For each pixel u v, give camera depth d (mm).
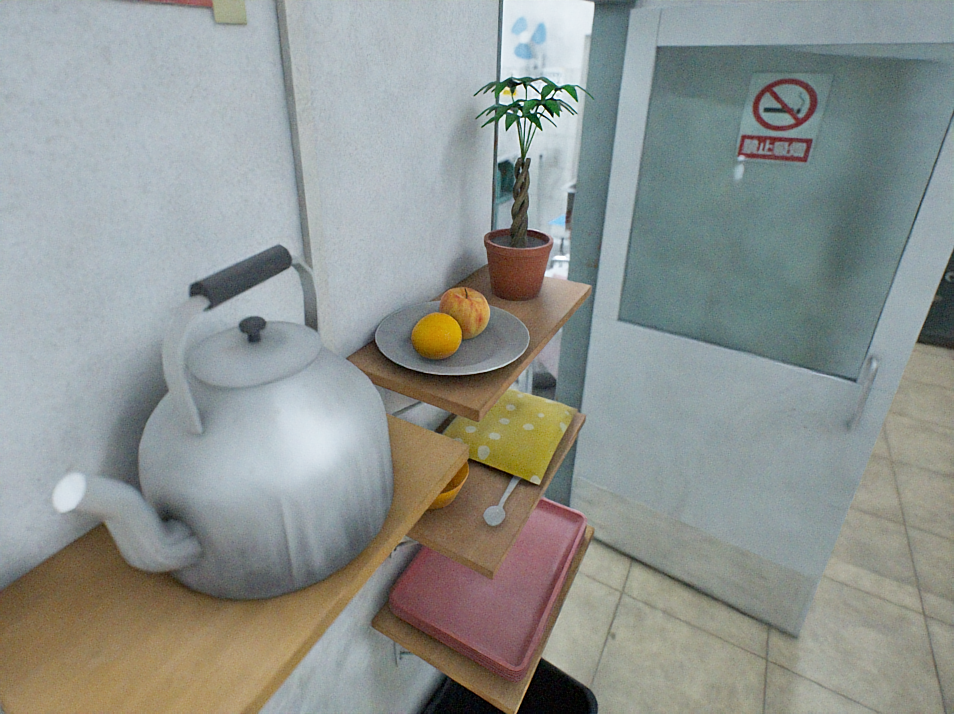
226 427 403
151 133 465
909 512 2497
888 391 1535
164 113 471
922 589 2140
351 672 980
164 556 377
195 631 403
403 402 937
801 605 1901
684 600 2101
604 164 1839
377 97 710
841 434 1644
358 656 990
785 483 1792
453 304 777
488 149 1012
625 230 1824
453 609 990
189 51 479
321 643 872
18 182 390
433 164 860
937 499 2568
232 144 536
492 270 932
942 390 3392
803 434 1708
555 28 4907
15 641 397
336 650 918
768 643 1947
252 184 567
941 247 1365
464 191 966
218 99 513
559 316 881
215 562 407
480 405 660
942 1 1224
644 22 1585
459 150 921
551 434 1003
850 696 1786
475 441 980
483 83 943
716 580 2068
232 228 557
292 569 417
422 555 1077
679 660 1894
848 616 2039
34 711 354
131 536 355
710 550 2040
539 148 5376
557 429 1020
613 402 2074
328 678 914
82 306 446
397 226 810
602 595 2122
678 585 2161
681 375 1878
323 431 422
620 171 1769
